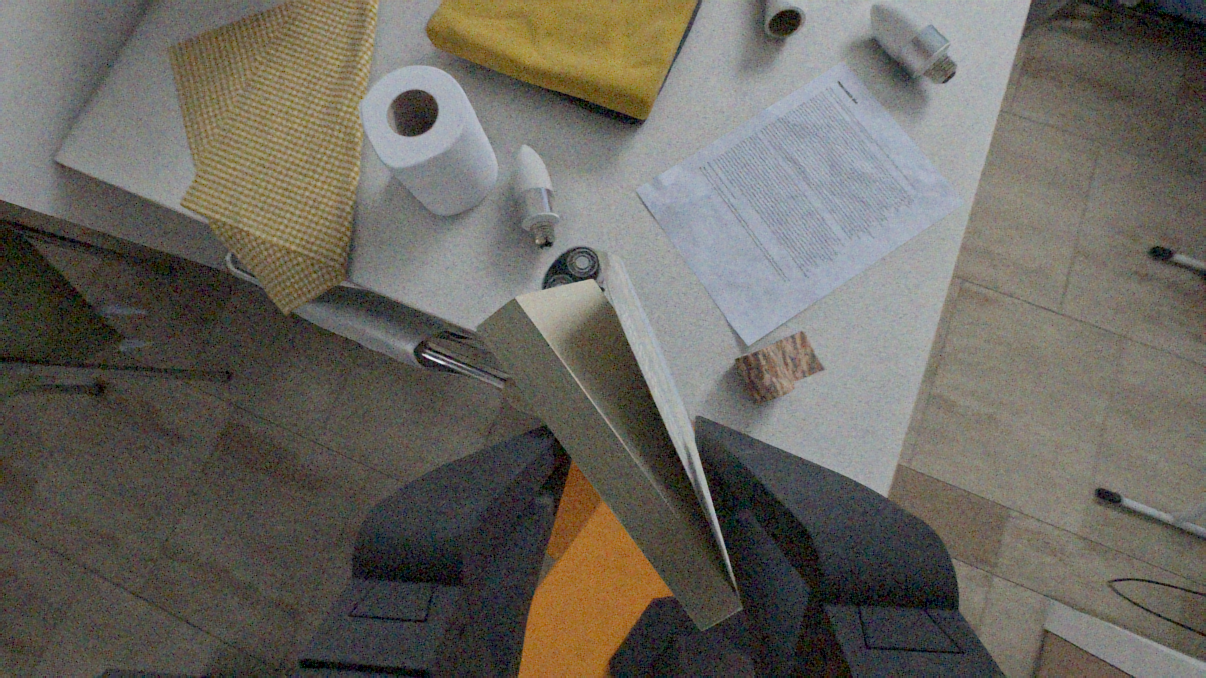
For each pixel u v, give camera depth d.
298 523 1.227
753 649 0.092
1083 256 1.259
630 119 0.500
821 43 0.516
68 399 1.313
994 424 1.194
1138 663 0.911
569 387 0.111
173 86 0.544
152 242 0.677
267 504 1.239
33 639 1.204
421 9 0.547
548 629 0.483
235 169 0.518
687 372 0.460
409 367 1.287
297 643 1.176
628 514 0.115
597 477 0.114
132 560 1.229
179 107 0.538
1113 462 1.166
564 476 0.129
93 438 1.291
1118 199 1.282
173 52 0.551
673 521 0.114
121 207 0.623
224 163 0.519
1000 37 0.509
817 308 0.466
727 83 0.513
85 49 0.528
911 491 1.175
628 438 0.120
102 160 0.531
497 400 1.260
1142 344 1.212
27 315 0.853
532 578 0.102
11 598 1.225
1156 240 1.258
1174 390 1.189
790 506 0.073
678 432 0.132
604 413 0.115
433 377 1.279
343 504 1.230
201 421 1.286
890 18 0.478
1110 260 1.254
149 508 1.250
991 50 0.506
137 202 0.639
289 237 0.501
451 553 0.067
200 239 0.745
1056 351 1.219
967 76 0.502
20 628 1.211
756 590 0.093
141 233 0.658
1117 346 1.214
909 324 0.459
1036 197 1.293
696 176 0.495
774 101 0.507
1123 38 1.365
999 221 1.286
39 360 0.871
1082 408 1.191
